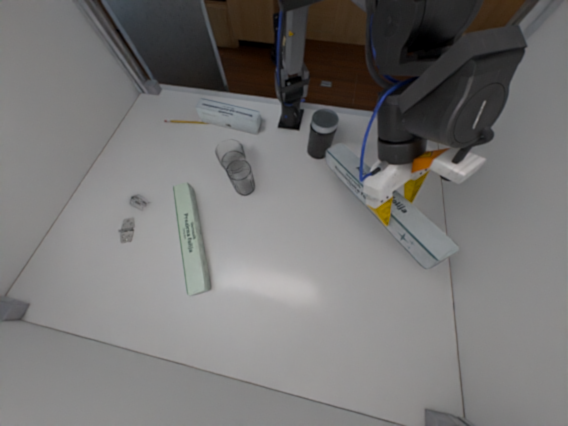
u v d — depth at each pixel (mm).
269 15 1794
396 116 230
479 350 401
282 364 446
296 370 441
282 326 473
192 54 1286
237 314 485
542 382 300
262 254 538
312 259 530
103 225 579
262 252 540
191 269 483
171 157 665
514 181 395
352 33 1982
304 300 493
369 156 649
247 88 1883
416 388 425
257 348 458
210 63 1369
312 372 439
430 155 246
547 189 338
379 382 430
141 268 531
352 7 1811
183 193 561
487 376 377
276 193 606
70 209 601
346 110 730
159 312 490
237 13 1834
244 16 1843
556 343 292
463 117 171
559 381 282
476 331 414
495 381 362
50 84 523
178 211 541
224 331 472
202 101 662
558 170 328
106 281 521
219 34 2010
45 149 537
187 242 508
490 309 395
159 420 275
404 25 176
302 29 439
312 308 486
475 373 400
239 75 1954
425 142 252
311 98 1815
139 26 1085
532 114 385
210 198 604
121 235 564
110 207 600
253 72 1966
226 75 1958
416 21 168
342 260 527
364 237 549
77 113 593
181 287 511
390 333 463
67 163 592
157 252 546
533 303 328
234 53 2084
